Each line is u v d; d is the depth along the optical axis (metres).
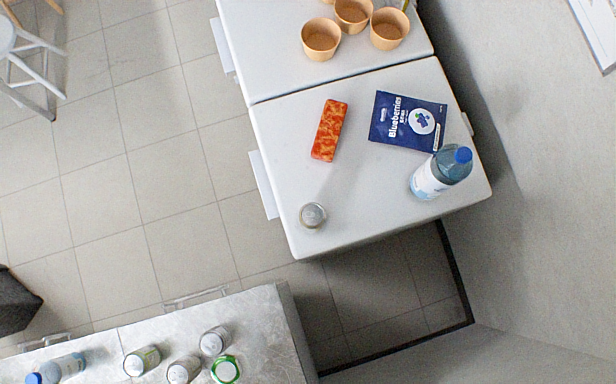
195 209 2.003
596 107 0.772
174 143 2.057
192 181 2.025
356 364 1.810
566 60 0.812
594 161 0.824
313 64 1.156
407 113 1.080
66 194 2.018
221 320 1.046
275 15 1.183
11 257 1.967
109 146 2.057
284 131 1.125
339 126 1.085
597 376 0.884
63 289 1.941
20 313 1.762
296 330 1.347
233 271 1.956
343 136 1.122
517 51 0.968
